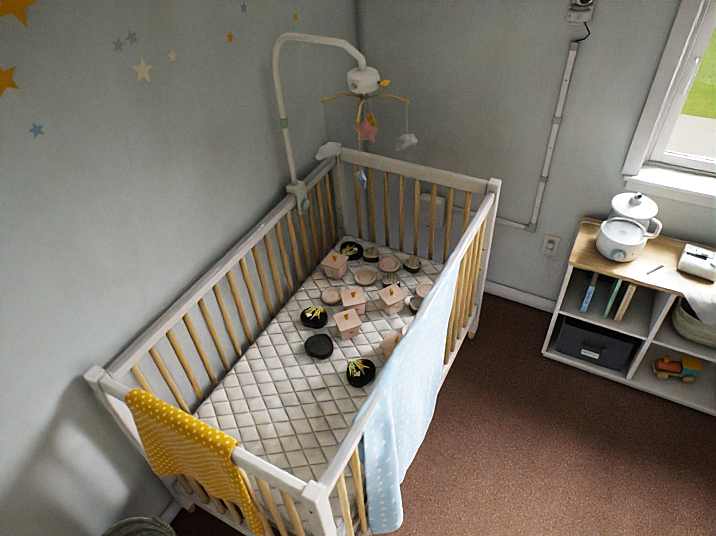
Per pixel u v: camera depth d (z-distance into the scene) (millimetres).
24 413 1293
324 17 1952
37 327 1255
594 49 1808
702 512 1932
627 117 1900
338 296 2182
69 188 1222
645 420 2216
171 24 1344
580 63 1859
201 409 1825
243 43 1603
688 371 2232
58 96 1134
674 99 1880
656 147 2018
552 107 2010
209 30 1465
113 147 1297
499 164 2285
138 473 1762
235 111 1662
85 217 1284
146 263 1511
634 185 2039
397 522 1722
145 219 1459
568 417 2247
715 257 1915
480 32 1959
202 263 1738
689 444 2127
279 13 1713
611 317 2185
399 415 1588
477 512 1976
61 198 1212
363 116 2476
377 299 2169
